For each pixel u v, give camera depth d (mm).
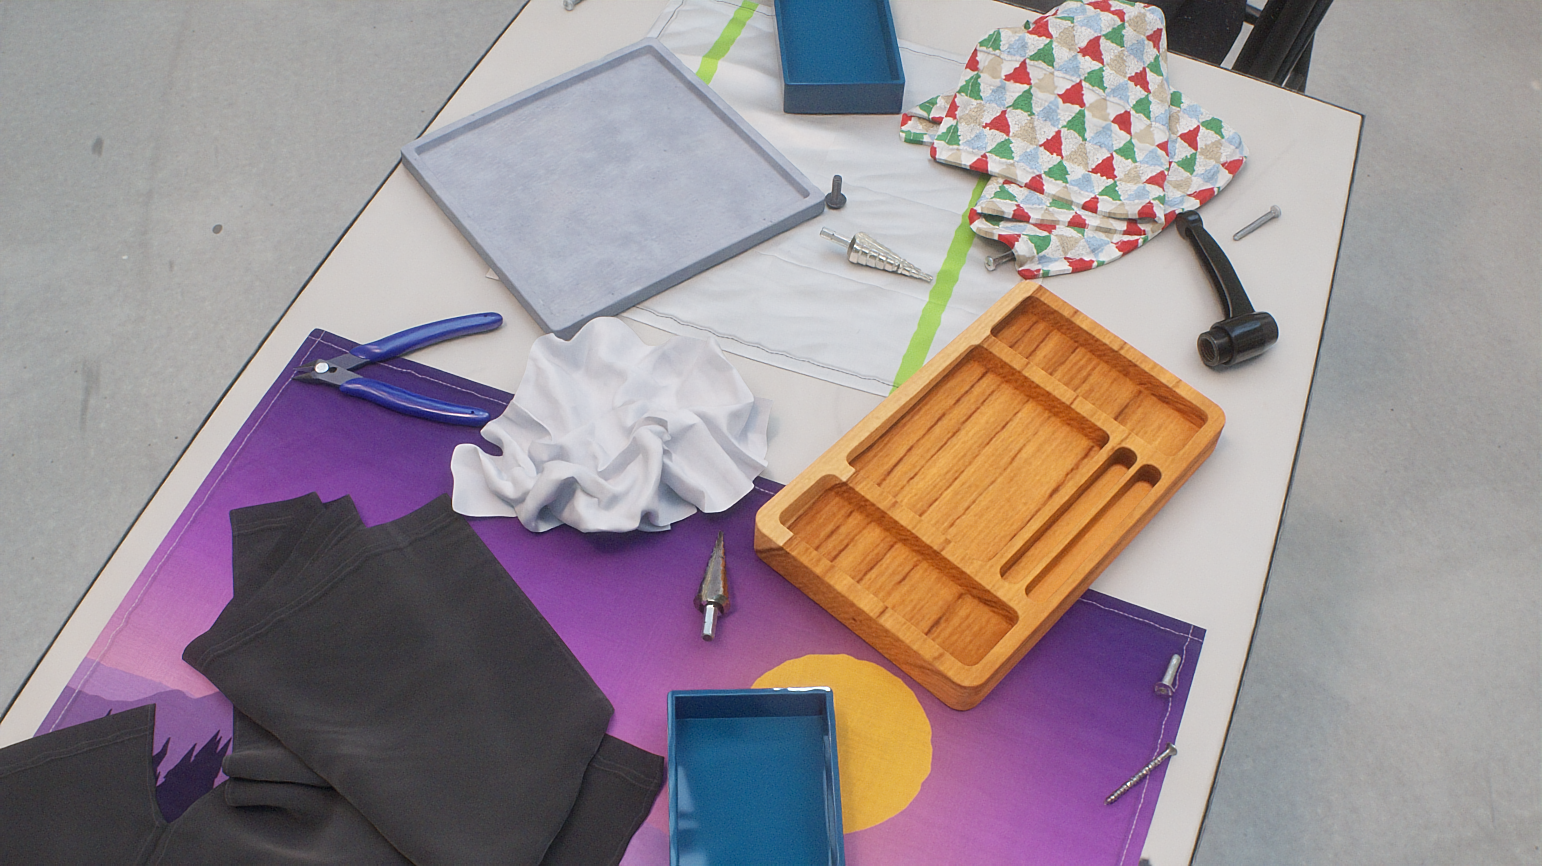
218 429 941
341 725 817
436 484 916
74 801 803
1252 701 1671
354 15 2315
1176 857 788
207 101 2214
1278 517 903
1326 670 1691
